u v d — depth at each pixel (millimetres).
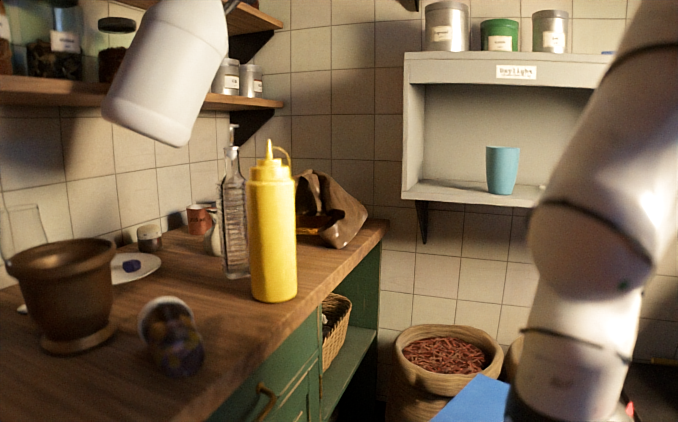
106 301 486
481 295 1224
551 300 366
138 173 1013
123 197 970
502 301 1203
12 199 683
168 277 748
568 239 241
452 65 834
